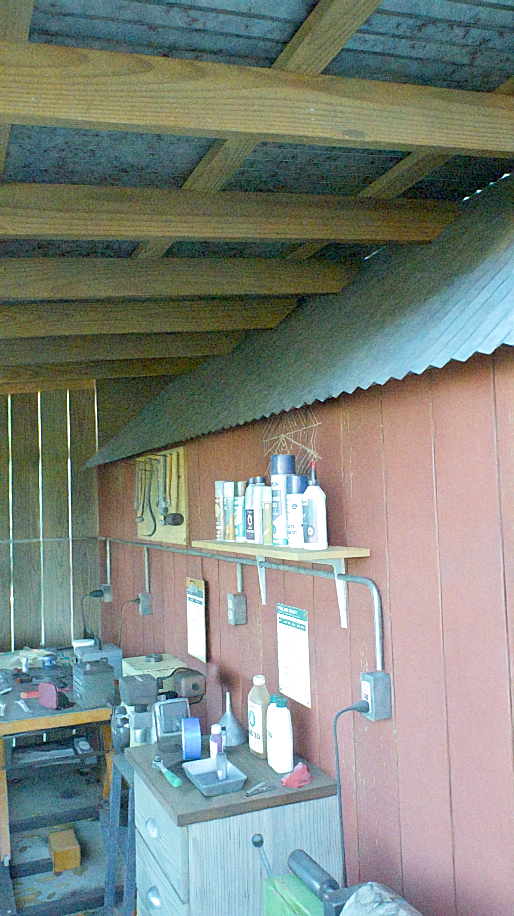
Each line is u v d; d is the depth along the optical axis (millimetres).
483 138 1785
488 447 1490
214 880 1908
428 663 1678
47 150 1934
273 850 1973
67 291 2664
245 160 2142
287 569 2309
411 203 2474
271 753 2168
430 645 1671
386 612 1835
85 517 5122
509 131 1817
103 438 5206
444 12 1524
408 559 1747
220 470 2912
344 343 2211
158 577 3752
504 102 1817
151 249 2678
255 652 2602
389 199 2437
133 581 4246
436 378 1644
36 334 3240
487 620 1496
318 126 1614
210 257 3034
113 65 1448
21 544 4952
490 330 1383
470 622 1544
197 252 2944
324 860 2027
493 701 1482
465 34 1619
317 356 2335
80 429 5150
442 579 1629
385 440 1833
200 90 1514
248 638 2660
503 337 1306
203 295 2872
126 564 4395
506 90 1823
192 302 3522
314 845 2019
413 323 1819
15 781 4498
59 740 4876
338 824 2050
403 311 1984
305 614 2237
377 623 1840
